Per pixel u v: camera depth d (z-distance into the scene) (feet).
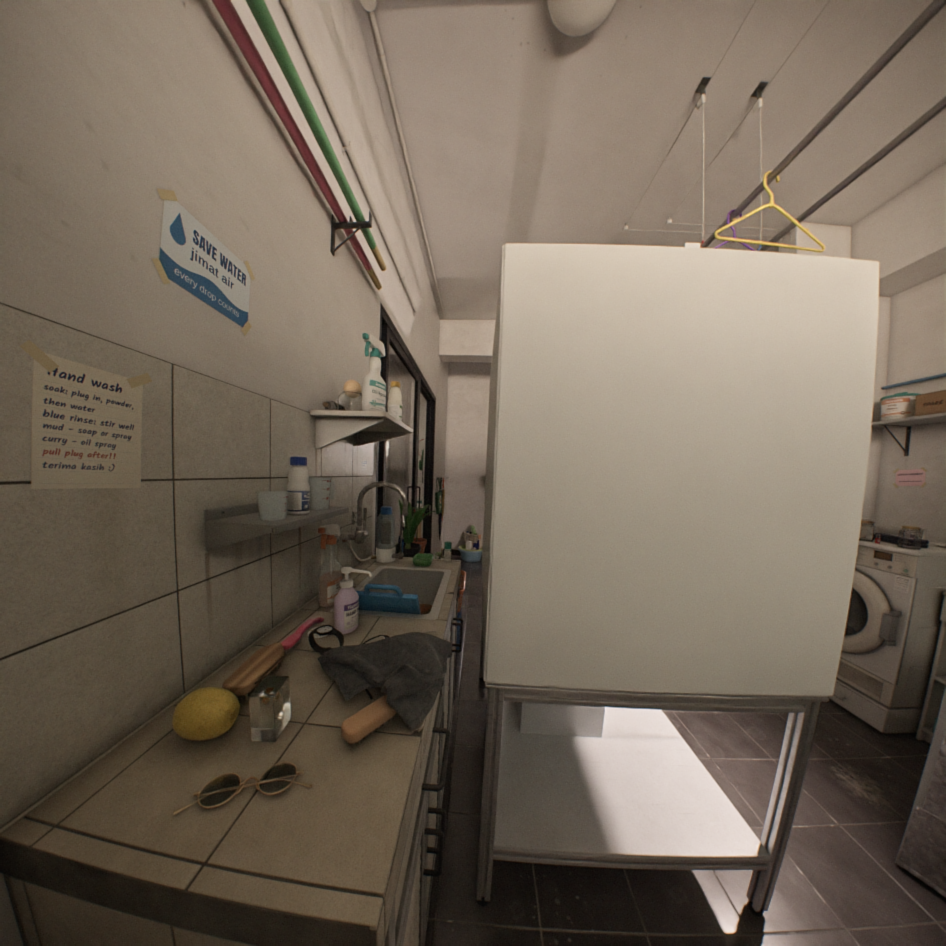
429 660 2.022
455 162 5.385
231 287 1.999
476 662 6.649
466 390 14.907
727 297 2.161
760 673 2.317
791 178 5.104
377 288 4.481
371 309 4.565
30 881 0.934
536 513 2.360
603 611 2.373
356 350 4.107
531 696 2.532
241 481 2.168
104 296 1.293
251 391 2.254
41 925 0.950
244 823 1.102
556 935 2.470
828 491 2.195
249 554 2.273
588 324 2.244
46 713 1.113
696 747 4.497
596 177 5.522
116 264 1.327
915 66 3.263
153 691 1.559
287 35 2.268
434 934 2.471
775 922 2.449
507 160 5.304
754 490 2.235
